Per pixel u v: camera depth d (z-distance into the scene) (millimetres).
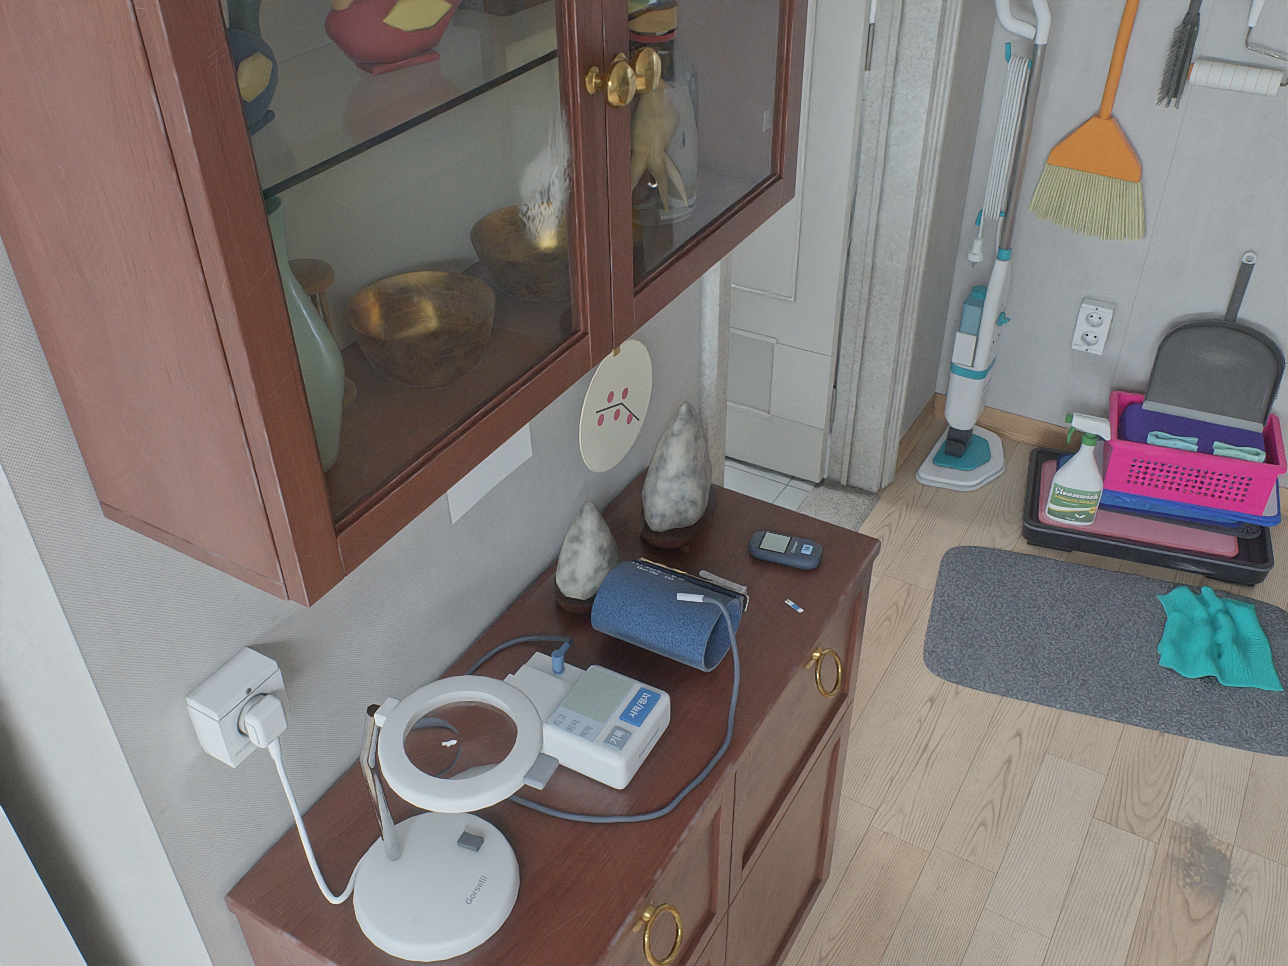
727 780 1205
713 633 1349
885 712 2282
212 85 573
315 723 1150
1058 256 2714
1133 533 2588
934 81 2256
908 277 2513
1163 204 2532
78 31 570
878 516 2773
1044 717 2264
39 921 1101
